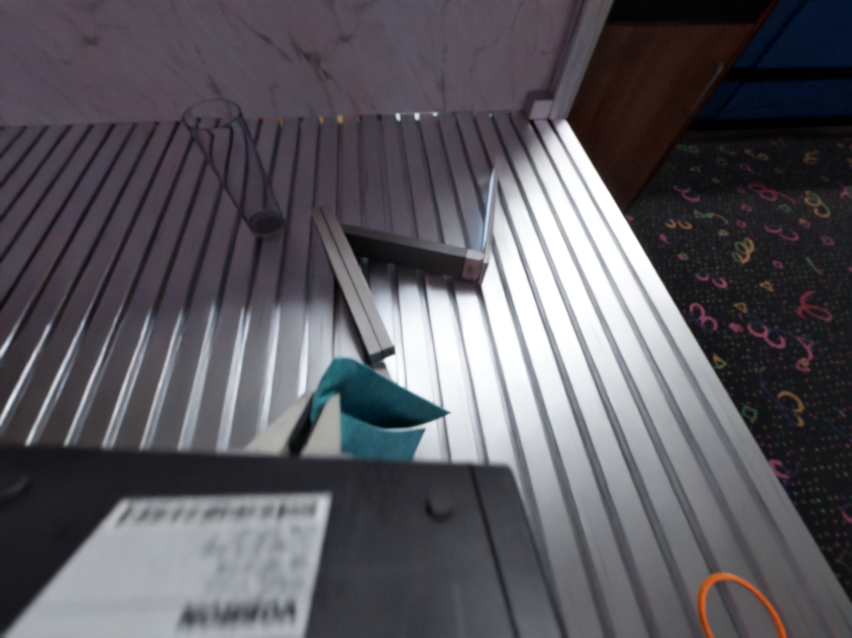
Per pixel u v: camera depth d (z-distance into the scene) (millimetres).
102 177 533
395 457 229
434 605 56
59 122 596
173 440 335
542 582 60
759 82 1739
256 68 561
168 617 52
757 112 1886
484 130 631
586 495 321
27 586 55
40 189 513
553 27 560
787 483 1026
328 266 454
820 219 1645
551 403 366
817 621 278
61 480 73
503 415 358
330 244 384
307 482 77
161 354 381
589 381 380
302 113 630
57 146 568
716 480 331
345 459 84
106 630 50
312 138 601
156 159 558
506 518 71
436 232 493
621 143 1148
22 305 408
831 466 1056
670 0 823
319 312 416
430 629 53
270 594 56
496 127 650
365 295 349
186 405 353
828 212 1673
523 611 56
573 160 593
